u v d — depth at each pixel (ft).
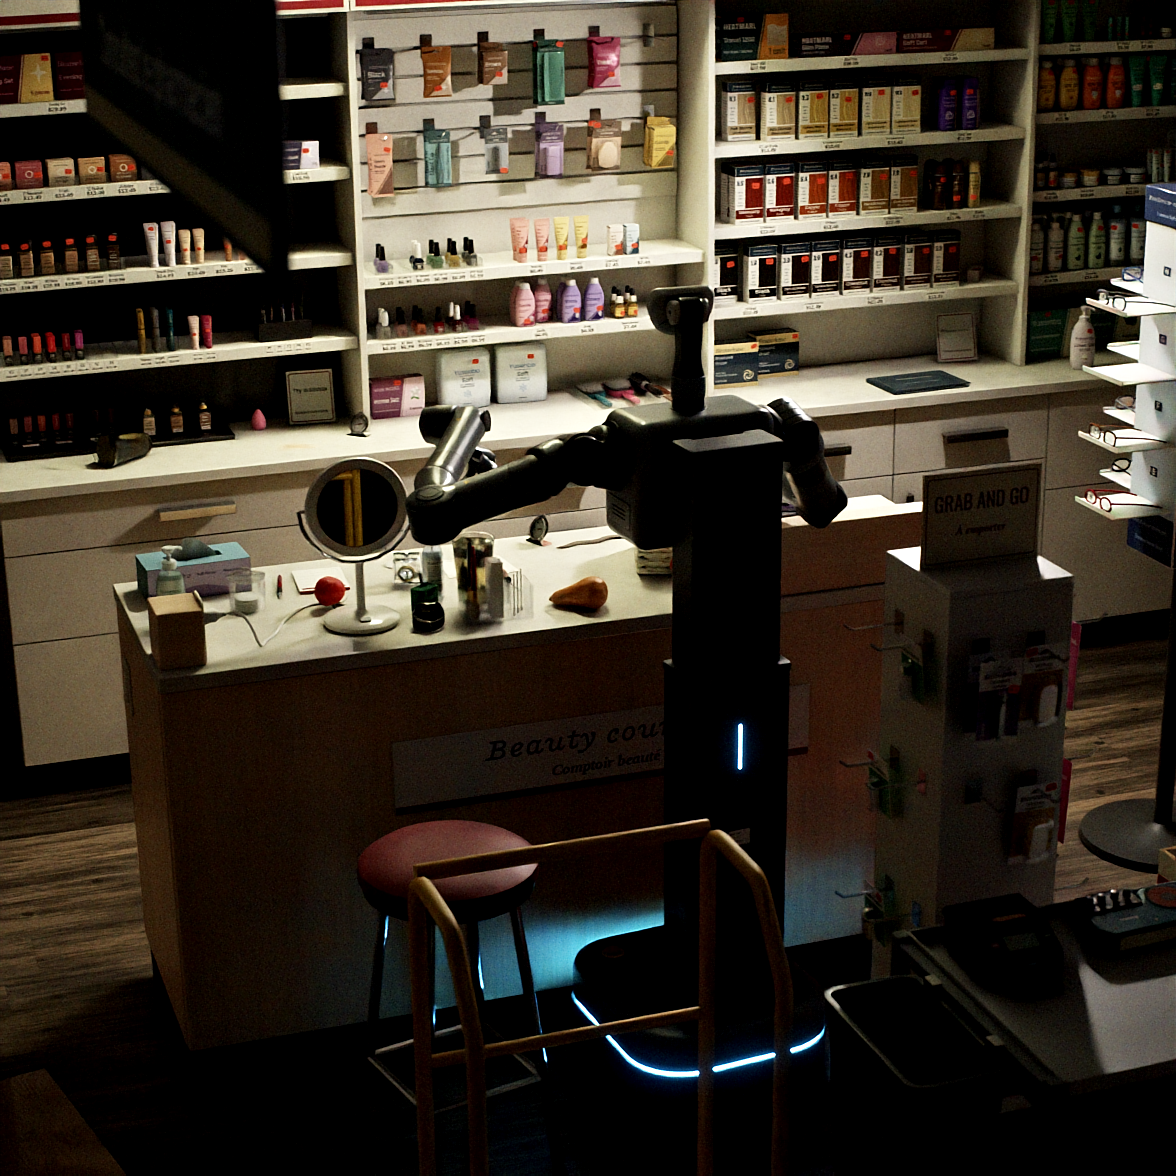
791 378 21.972
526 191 20.906
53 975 16.842
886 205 21.453
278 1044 15.420
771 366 21.976
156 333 19.691
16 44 19.151
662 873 15.860
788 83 20.770
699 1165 11.249
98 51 5.481
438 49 19.903
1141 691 21.787
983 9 21.838
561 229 20.547
